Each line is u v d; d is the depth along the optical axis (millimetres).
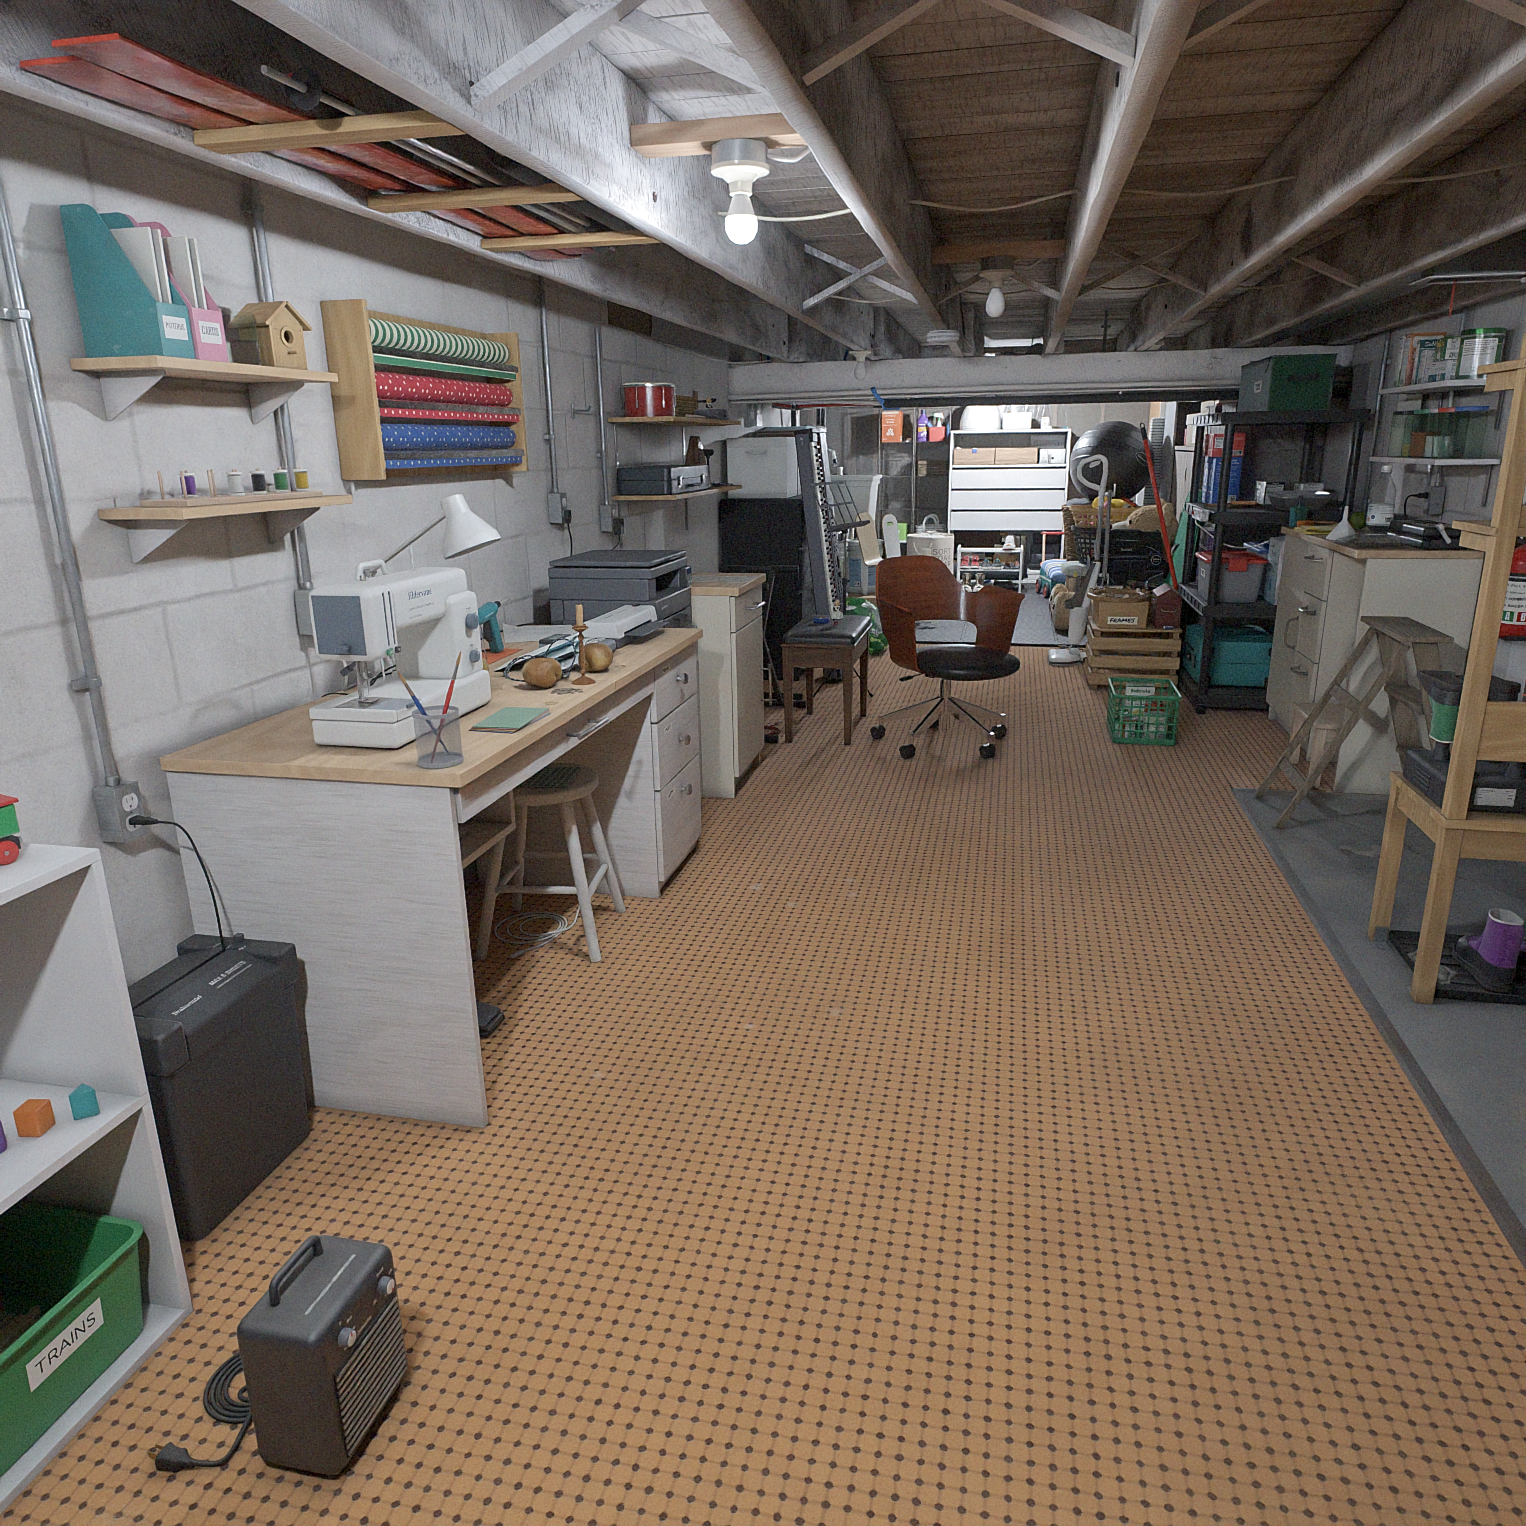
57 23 1344
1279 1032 2403
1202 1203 1870
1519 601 3587
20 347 1736
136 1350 1578
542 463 3673
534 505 3627
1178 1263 1735
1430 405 4254
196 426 2117
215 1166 1832
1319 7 1743
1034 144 2519
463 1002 2034
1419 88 1633
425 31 1333
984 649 4551
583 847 3174
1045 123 2357
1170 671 5613
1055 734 4866
